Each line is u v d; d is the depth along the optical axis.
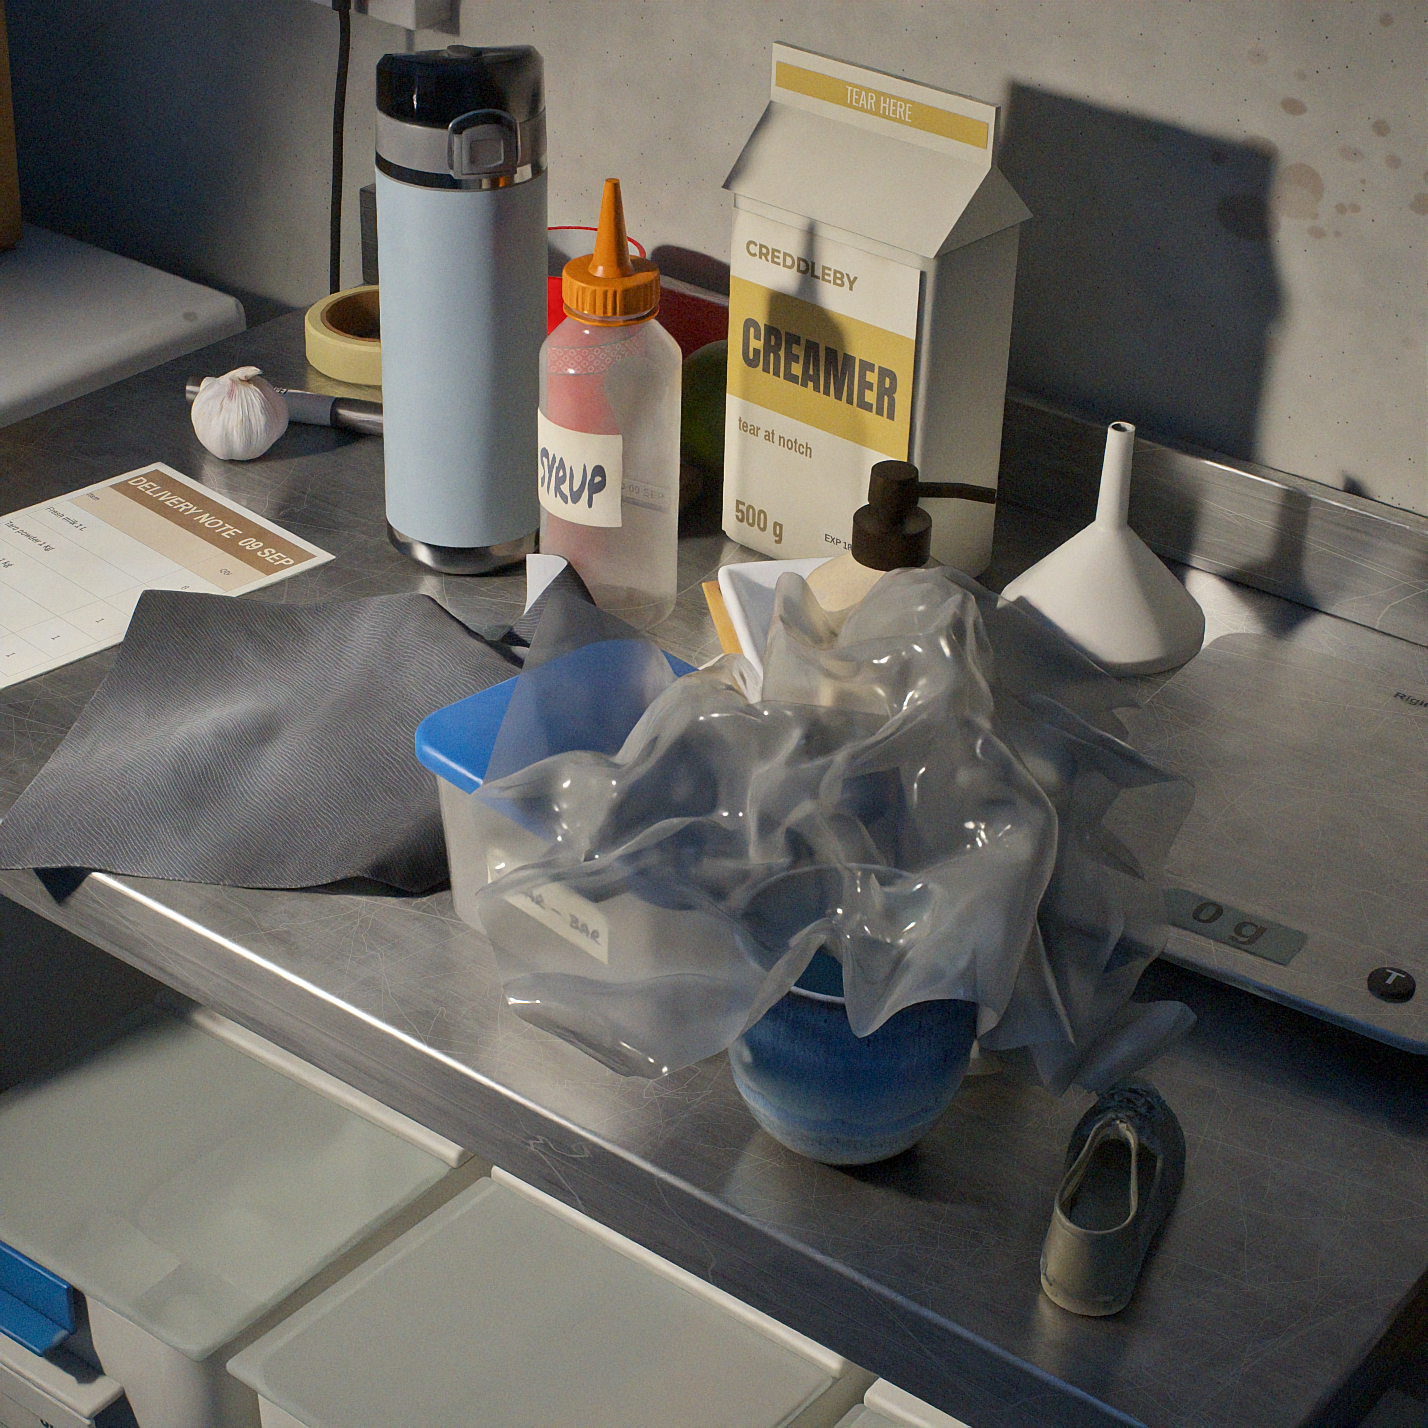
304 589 1.359
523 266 1.301
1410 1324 0.956
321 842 1.163
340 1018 1.075
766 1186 0.986
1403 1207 0.986
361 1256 1.495
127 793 1.173
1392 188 1.286
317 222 1.744
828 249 1.295
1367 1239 0.971
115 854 1.147
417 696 1.215
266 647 1.294
